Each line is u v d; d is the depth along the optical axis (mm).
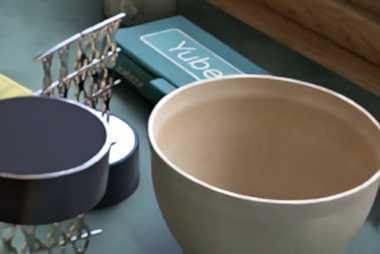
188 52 1008
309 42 1126
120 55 1015
